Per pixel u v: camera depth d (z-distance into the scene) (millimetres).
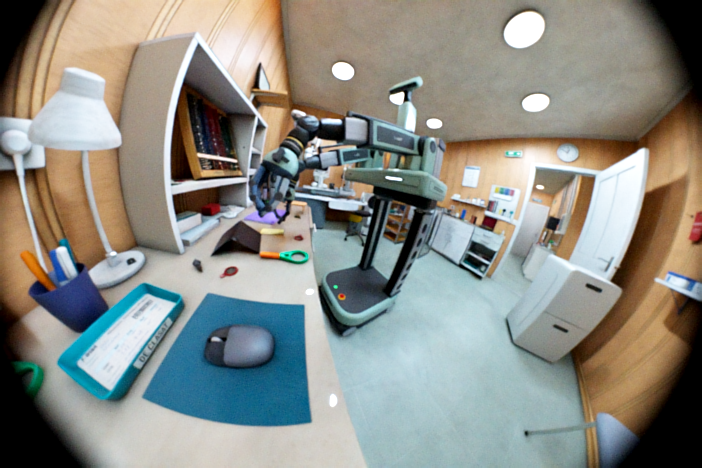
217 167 381
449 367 359
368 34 550
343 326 626
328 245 1869
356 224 2560
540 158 656
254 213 587
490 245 1205
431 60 655
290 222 611
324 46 722
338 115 2331
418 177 391
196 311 99
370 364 452
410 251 680
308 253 394
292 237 471
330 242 1973
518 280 1118
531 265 1086
